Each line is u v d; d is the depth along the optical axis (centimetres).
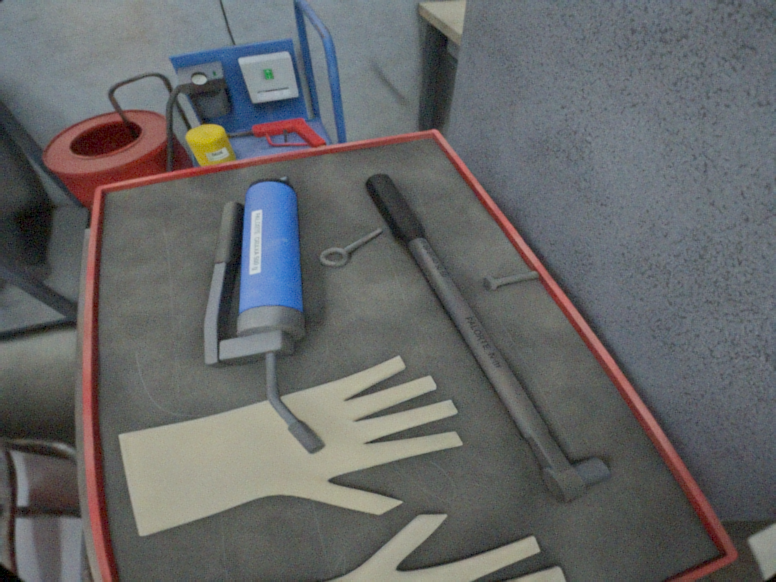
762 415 38.6
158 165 113.4
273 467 34.2
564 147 55.7
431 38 133.6
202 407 38.1
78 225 154.3
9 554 44.3
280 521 32.4
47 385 133.2
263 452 34.9
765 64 27.8
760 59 27.9
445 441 35.6
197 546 31.0
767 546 47.6
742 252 36.3
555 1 45.9
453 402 38.5
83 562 60.4
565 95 51.5
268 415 36.9
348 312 44.3
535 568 30.1
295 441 35.5
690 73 34.4
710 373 44.1
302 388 39.3
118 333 42.7
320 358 41.2
